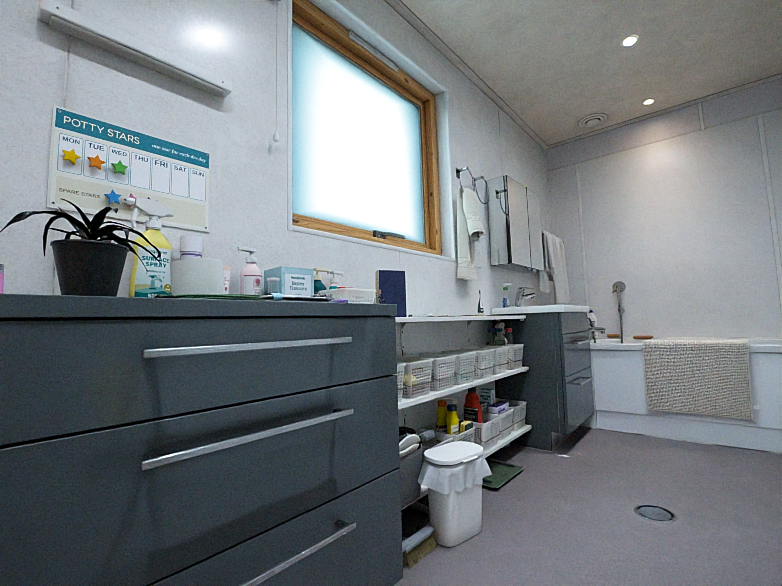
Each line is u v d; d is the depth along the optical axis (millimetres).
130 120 939
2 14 764
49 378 469
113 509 508
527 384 2200
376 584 870
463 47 2137
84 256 558
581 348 2344
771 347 1925
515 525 1356
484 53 2190
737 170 2557
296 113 1513
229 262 1112
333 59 1693
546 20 1947
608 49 2169
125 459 524
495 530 1327
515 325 2264
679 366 2170
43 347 467
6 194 755
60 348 480
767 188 2448
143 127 961
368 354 909
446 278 2009
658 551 1164
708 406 2073
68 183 832
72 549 471
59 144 824
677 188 2784
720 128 2625
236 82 1170
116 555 506
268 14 1278
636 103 2738
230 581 619
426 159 2180
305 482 747
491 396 2064
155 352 530
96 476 497
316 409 781
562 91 2579
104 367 515
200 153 1065
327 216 1597
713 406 2058
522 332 2234
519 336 2245
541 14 1907
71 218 562
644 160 2933
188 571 572
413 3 1824
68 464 476
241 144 1168
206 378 618
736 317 2532
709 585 998
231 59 1162
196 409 603
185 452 549
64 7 809
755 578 1013
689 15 1913
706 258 2655
